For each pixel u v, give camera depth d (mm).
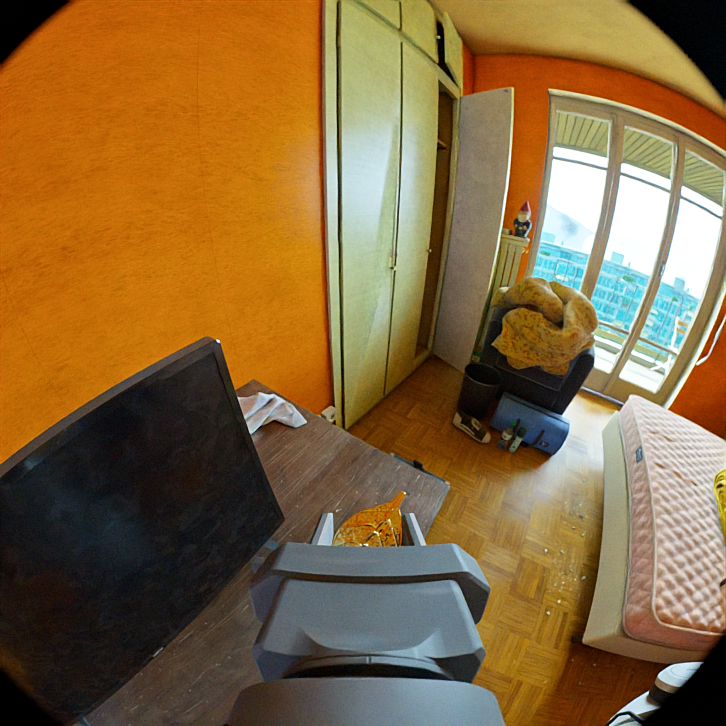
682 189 733
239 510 308
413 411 1811
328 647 57
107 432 147
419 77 857
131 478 170
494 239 1476
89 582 129
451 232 1759
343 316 1170
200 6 222
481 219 1503
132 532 173
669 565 338
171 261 566
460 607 74
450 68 923
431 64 892
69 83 162
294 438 653
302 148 694
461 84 1118
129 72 249
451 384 2067
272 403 730
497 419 1546
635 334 1461
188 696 171
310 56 519
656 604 269
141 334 572
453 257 1827
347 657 52
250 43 385
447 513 1169
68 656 79
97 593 135
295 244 848
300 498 511
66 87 164
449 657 53
